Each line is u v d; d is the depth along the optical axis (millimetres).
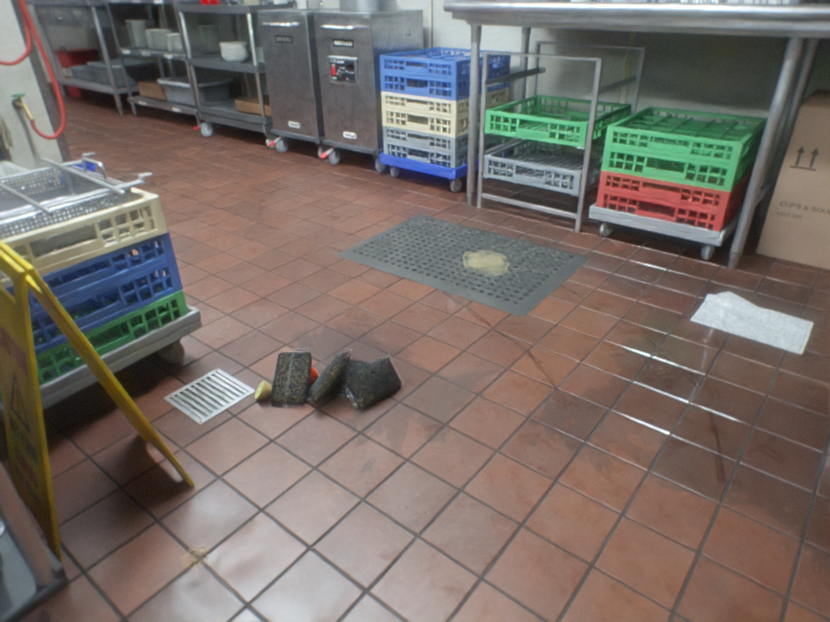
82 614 1075
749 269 2272
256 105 3982
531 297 2081
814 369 1696
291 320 1989
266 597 1098
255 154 3894
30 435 1105
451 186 3106
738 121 2635
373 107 3234
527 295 2110
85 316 1445
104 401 1621
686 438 1454
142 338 1566
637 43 2766
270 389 1601
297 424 1527
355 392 1556
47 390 1392
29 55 2883
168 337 1632
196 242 2598
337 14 3122
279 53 3528
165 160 3801
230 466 1396
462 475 1359
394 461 1402
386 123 3195
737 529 1215
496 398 1604
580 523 1234
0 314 1095
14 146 2952
